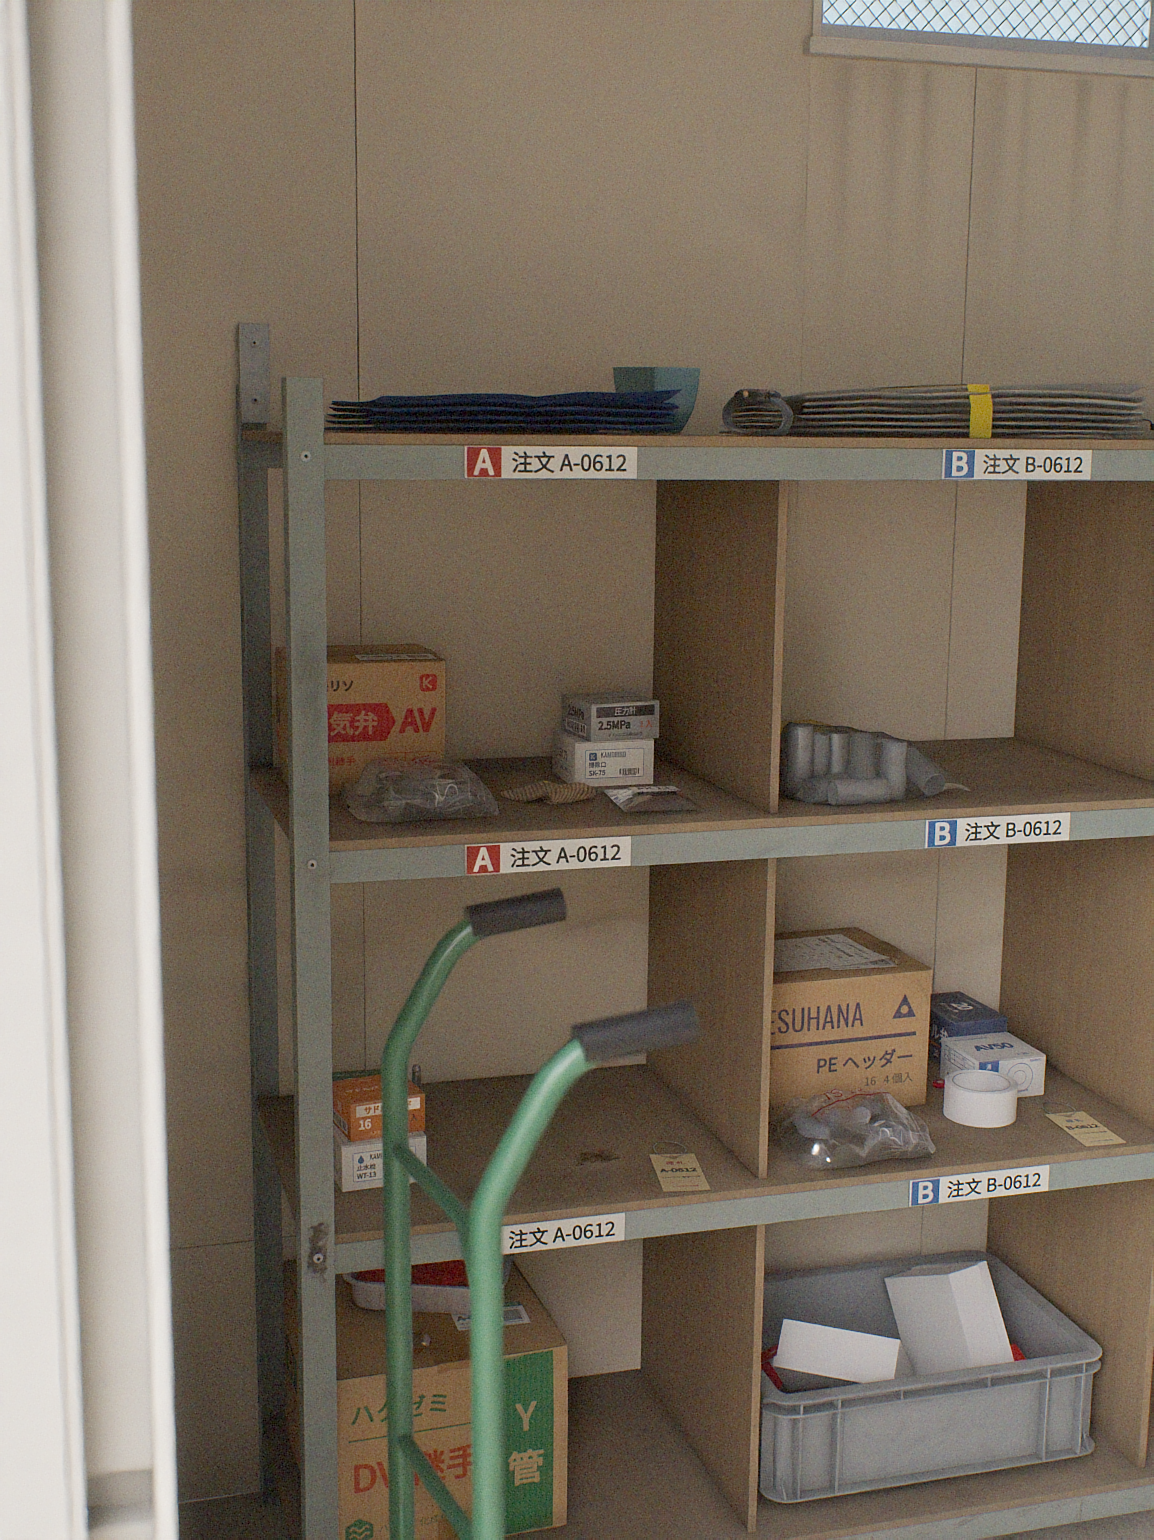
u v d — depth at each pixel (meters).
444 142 2.518
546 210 2.572
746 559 2.353
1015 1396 2.640
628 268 2.619
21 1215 1.016
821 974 2.609
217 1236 2.700
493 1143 2.512
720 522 2.434
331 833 2.179
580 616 2.689
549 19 2.528
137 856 1.003
